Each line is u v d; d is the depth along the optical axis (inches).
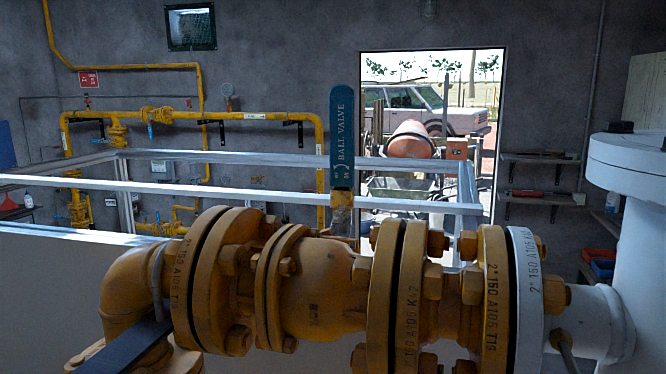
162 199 154.96
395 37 119.68
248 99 136.29
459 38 115.31
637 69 93.76
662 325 11.86
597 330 12.83
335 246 15.62
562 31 108.45
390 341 13.44
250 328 16.15
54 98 154.50
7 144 132.67
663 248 11.61
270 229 17.68
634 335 12.57
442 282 12.94
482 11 112.24
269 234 17.69
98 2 142.37
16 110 141.18
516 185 120.59
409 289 12.70
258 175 141.97
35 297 30.90
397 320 12.61
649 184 10.63
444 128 321.15
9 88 138.55
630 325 12.64
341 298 14.57
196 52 137.19
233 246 14.78
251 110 136.94
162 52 140.47
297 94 131.48
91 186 41.97
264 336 14.87
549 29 109.12
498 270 12.45
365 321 14.66
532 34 110.42
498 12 111.29
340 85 18.34
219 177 146.22
